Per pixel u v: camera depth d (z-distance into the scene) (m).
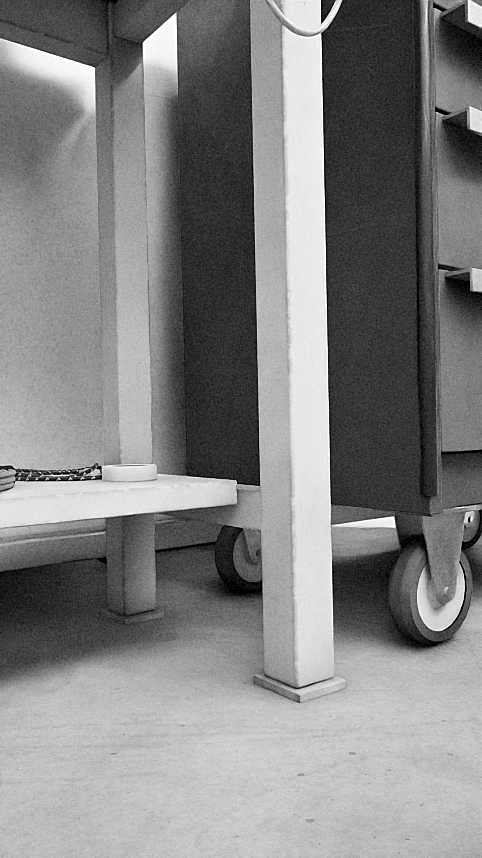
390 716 0.619
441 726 0.596
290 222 0.658
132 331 0.941
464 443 0.763
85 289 1.076
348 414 0.814
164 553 1.442
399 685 0.691
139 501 0.658
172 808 0.477
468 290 0.768
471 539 1.409
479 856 0.417
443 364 0.742
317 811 0.469
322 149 0.683
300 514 0.665
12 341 1.008
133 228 0.942
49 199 1.042
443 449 0.742
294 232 0.661
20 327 1.015
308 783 0.506
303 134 0.668
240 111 0.960
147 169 1.141
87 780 0.518
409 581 0.776
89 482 0.737
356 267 0.798
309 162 0.673
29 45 0.897
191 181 1.059
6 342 1.003
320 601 0.680
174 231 1.171
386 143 0.759
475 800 0.479
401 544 0.816
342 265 0.816
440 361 0.739
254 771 0.526
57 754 0.560
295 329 0.662
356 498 0.808
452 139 0.752
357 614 0.951
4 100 1.002
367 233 0.784
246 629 0.892
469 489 0.802
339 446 0.827
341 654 0.788
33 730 0.606
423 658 0.768
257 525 0.711
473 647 0.802
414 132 0.726
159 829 0.452
